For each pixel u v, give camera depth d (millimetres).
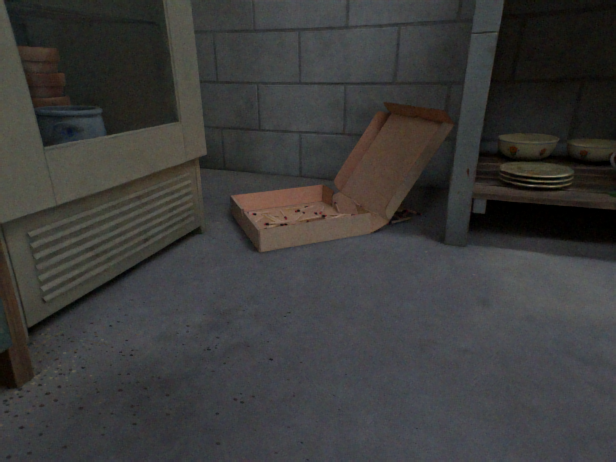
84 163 867
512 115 1603
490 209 1525
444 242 1242
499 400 693
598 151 1377
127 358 792
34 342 848
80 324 897
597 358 794
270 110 1924
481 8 1039
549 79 1536
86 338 852
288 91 1866
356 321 885
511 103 1592
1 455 623
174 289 1017
